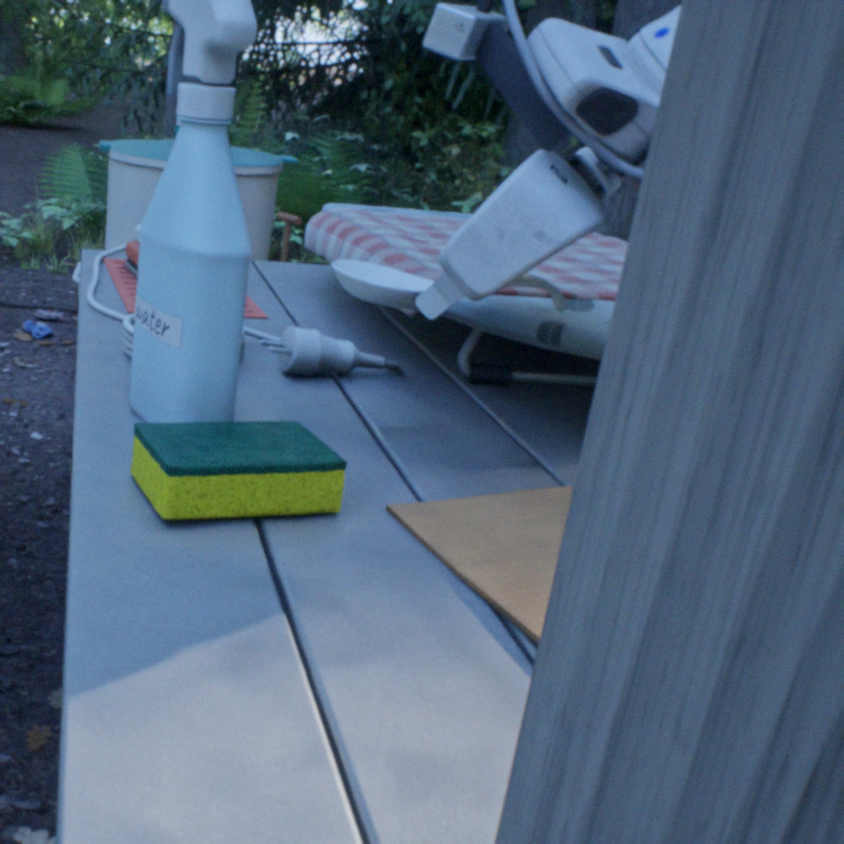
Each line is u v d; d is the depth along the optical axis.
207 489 0.532
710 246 0.100
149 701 0.392
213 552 0.511
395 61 5.661
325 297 1.066
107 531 0.522
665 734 0.104
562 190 0.574
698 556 0.100
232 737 0.376
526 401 0.791
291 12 5.986
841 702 0.081
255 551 0.516
